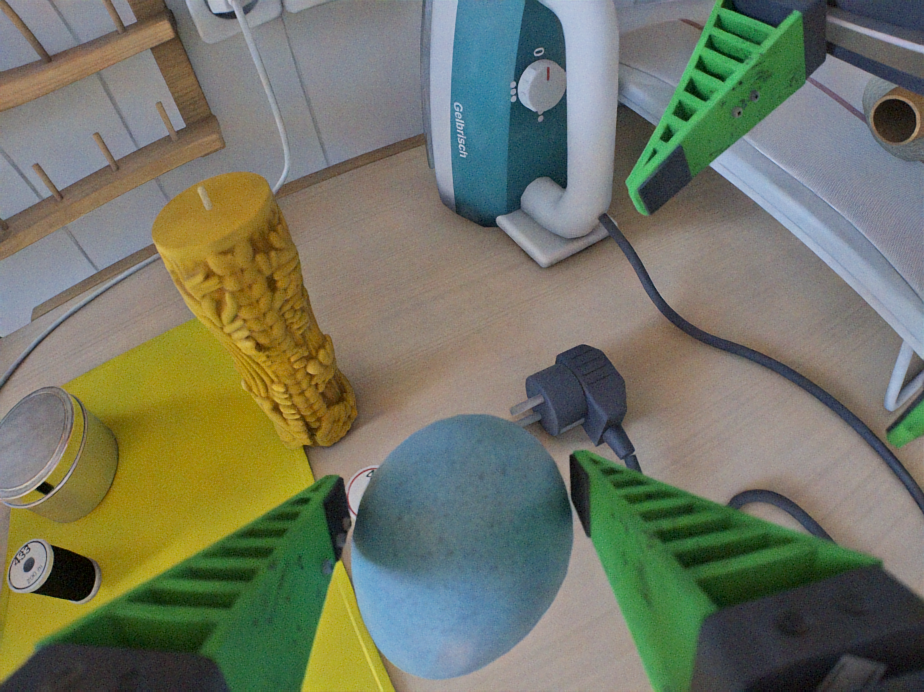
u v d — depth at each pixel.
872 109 0.248
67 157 0.322
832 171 0.260
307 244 0.388
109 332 0.354
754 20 0.120
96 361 0.337
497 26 0.262
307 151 0.437
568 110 0.266
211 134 0.334
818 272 0.333
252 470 0.275
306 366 0.231
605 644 0.212
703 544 0.073
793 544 0.067
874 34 0.107
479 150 0.329
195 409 0.303
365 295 0.350
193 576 0.079
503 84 0.289
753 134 0.284
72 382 0.325
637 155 0.427
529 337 0.318
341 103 0.417
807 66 0.128
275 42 0.348
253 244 0.169
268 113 0.391
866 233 0.227
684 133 0.126
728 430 0.270
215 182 0.180
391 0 0.364
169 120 0.322
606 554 0.102
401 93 0.436
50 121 0.296
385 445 0.282
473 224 0.385
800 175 0.258
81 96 0.297
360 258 0.373
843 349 0.293
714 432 0.270
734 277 0.335
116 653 0.052
